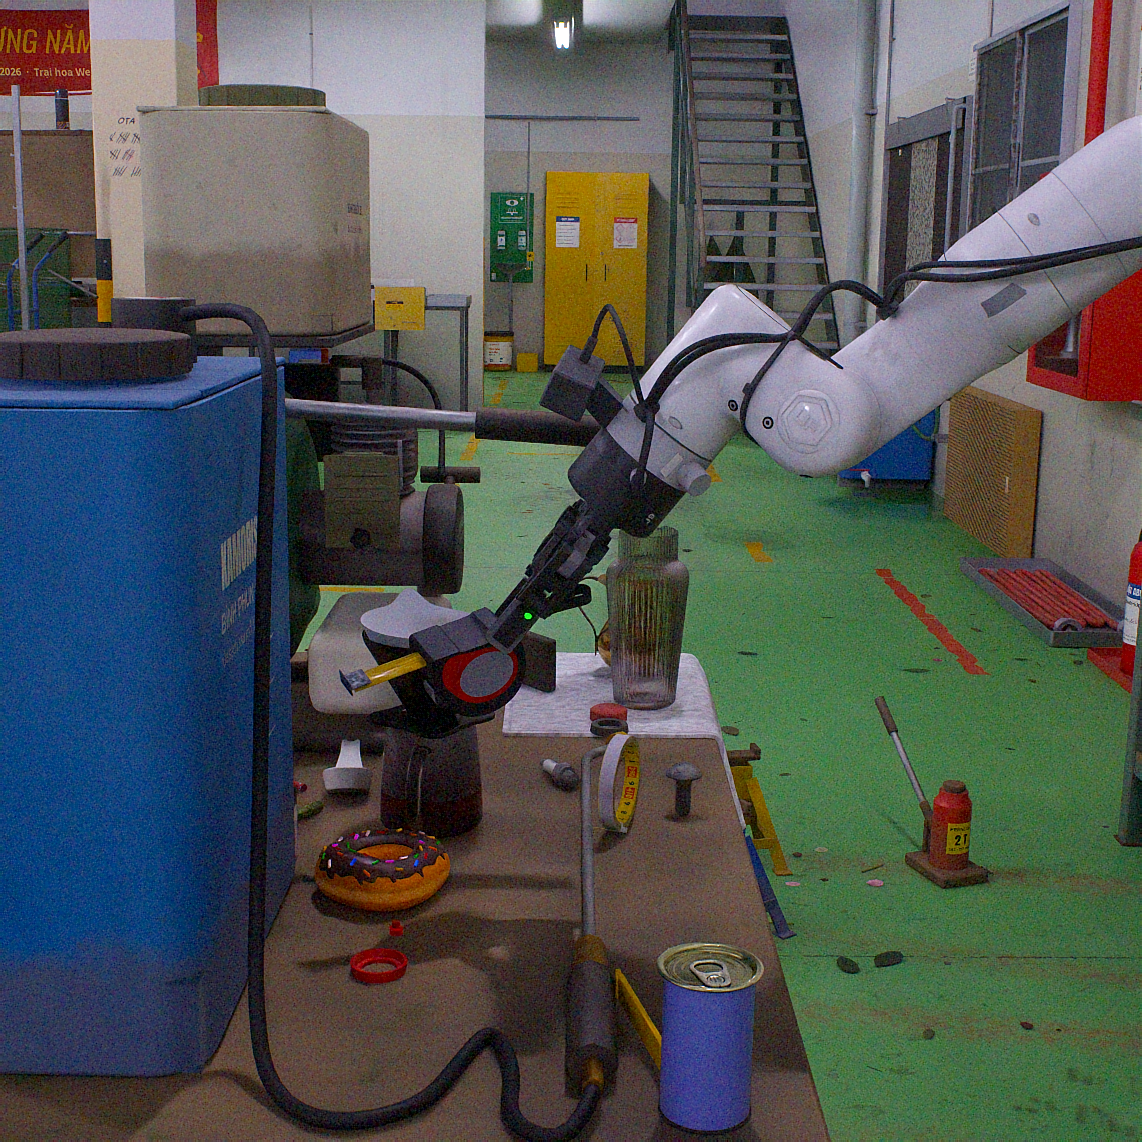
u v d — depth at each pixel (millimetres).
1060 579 5499
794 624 4814
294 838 1204
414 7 10183
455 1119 876
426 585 1572
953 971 2503
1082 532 5314
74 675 858
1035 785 3388
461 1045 959
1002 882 2862
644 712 1641
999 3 6425
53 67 10199
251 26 10203
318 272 1402
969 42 6919
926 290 1051
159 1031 903
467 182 10413
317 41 10225
